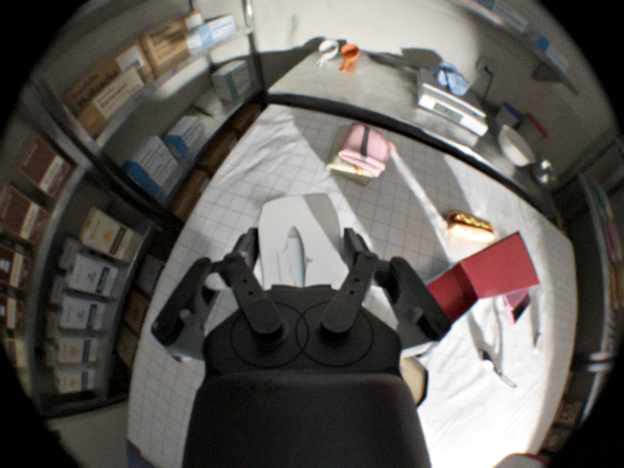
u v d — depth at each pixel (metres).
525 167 0.517
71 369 0.279
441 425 0.236
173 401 0.253
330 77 0.629
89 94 0.284
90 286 0.458
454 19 0.362
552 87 0.276
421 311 0.078
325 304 0.085
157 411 0.235
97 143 0.328
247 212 0.405
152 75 0.466
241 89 1.016
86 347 0.401
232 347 0.063
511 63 0.370
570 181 0.493
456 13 0.326
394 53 0.687
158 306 0.327
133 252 0.649
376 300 0.343
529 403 0.198
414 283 0.095
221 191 0.425
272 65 0.965
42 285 0.311
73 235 0.517
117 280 0.600
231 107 0.978
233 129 1.146
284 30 0.715
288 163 0.453
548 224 0.417
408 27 0.519
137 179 0.613
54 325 0.306
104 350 0.474
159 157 0.693
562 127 0.387
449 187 0.441
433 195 0.429
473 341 0.303
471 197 0.434
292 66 0.949
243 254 0.120
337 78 0.627
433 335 0.069
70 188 0.282
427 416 0.250
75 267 0.381
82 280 0.416
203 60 0.897
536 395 0.202
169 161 0.759
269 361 0.060
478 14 0.236
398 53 0.678
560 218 0.646
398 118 0.535
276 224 0.143
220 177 0.440
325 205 0.152
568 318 0.275
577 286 0.509
